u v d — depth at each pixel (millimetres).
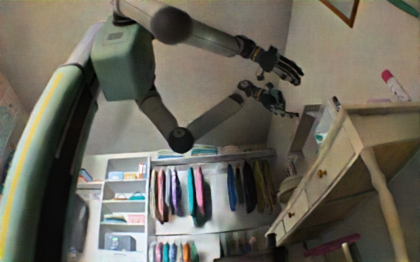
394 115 658
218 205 3072
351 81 1287
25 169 393
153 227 2754
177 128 855
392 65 878
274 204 2619
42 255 351
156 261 2284
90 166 3453
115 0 622
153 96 991
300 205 1078
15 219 316
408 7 557
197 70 2547
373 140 594
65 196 520
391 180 883
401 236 392
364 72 1134
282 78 761
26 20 1653
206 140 3532
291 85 2382
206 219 2945
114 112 2898
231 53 736
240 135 3514
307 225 1270
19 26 1671
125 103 2802
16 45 1830
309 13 1690
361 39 1097
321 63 1659
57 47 2022
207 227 2873
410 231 739
